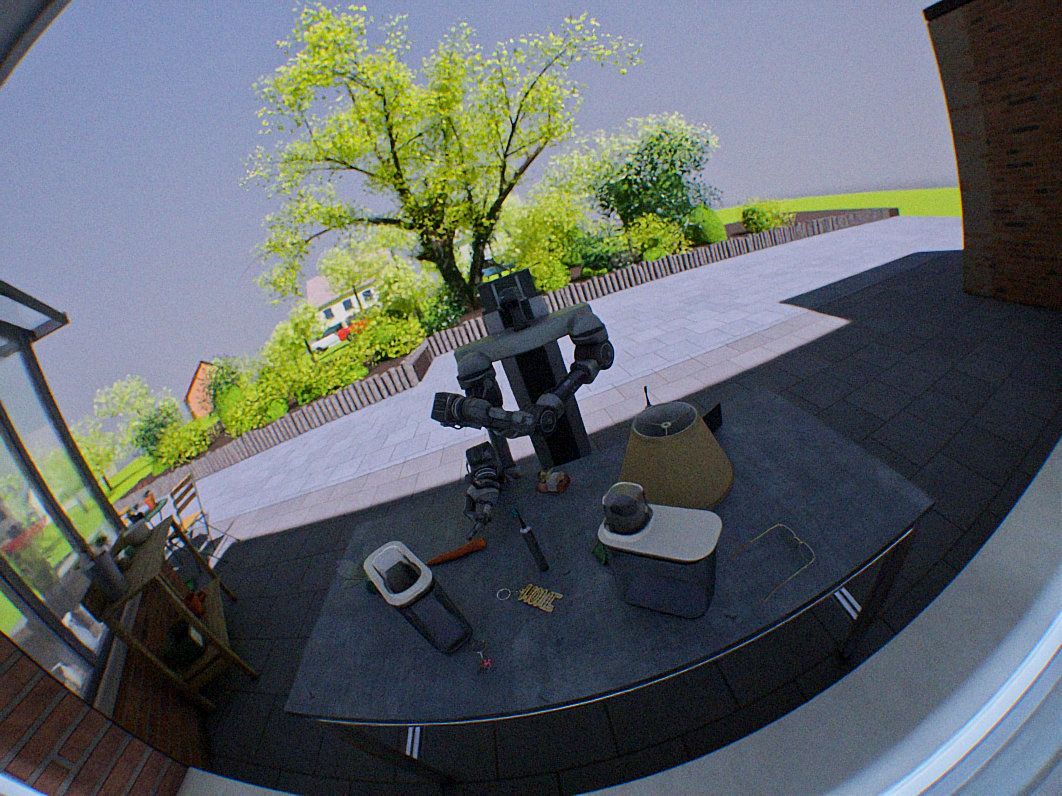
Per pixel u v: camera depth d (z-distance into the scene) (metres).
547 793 0.660
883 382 1.725
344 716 0.470
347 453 3.995
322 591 1.864
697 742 0.678
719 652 0.441
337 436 4.762
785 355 2.611
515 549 0.841
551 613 0.634
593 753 0.760
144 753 0.282
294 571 2.117
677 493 0.738
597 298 7.357
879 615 0.712
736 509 0.694
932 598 0.621
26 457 0.765
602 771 0.692
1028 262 1.223
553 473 1.034
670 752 0.682
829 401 1.862
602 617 0.587
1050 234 0.954
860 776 0.185
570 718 0.906
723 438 0.934
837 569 0.443
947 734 0.154
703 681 0.867
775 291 4.177
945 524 0.786
